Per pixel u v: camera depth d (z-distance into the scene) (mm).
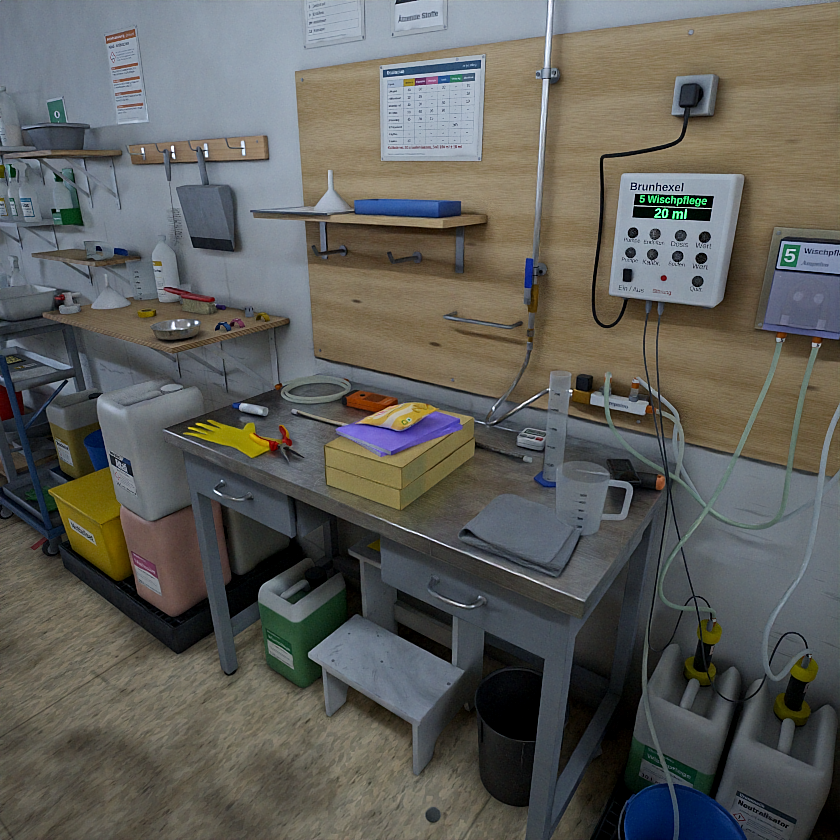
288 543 2425
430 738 1628
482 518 1144
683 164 1204
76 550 2384
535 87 1330
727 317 1245
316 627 1866
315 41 1660
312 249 1895
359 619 1838
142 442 1802
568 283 1430
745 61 1088
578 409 1518
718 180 1103
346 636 1770
